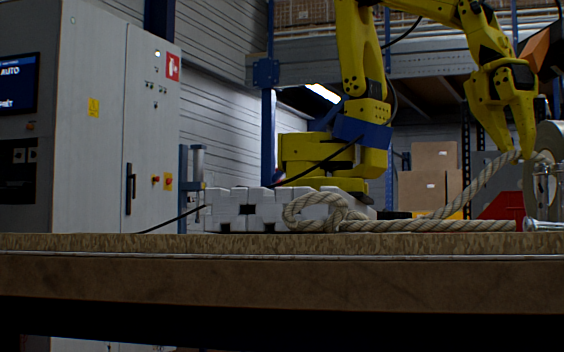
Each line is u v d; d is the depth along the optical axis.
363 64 0.903
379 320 0.606
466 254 0.613
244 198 0.699
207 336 0.659
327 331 0.621
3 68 4.057
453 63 7.751
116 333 0.692
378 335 0.605
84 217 4.116
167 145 4.956
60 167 3.938
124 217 4.474
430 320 0.591
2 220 3.983
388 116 0.880
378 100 0.880
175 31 7.176
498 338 0.571
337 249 0.651
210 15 7.844
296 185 0.857
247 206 0.719
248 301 0.589
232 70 8.290
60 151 3.942
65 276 0.653
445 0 0.803
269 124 8.427
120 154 4.456
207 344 0.658
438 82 9.739
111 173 4.366
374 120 0.854
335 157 0.877
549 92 10.198
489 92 0.778
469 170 2.760
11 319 0.739
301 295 0.574
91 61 4.212
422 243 0.626
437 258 0.540
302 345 0.627
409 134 11.405
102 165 4.287
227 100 8.156
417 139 11.354
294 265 0.578
